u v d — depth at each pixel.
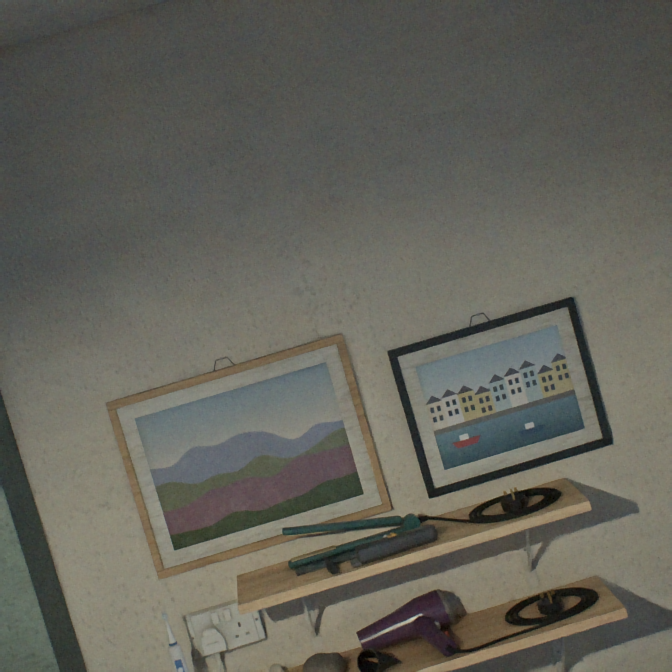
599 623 3.338
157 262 3.477
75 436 3.497
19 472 3.424
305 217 3.490
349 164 3.486
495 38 3.484
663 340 3.562
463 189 3.507
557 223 3.526
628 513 3.589
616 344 3.556
